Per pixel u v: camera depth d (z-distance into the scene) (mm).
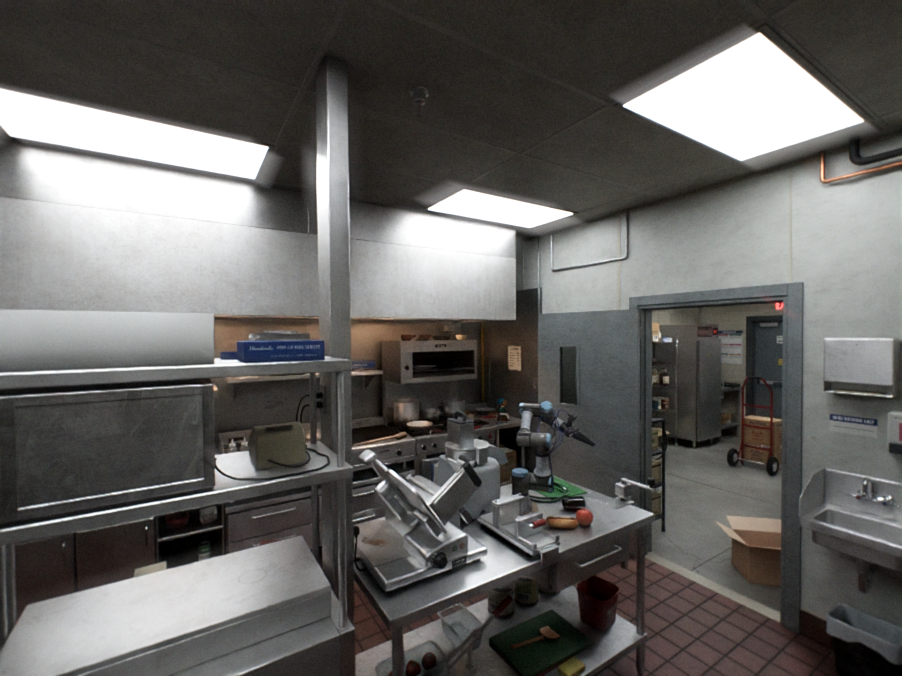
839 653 2250
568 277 4086
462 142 2275
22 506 927
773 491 4886
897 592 2218
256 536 3147
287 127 2091
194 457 1100
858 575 2167
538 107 1930
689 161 2549
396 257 3413
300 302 3013
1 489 908
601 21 1401
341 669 1313
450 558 1658
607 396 3598
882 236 2243
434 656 2020
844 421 2384
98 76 1676
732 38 1483
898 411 2180
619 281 3602
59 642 1141
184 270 2634
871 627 2263
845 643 2224
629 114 1979
